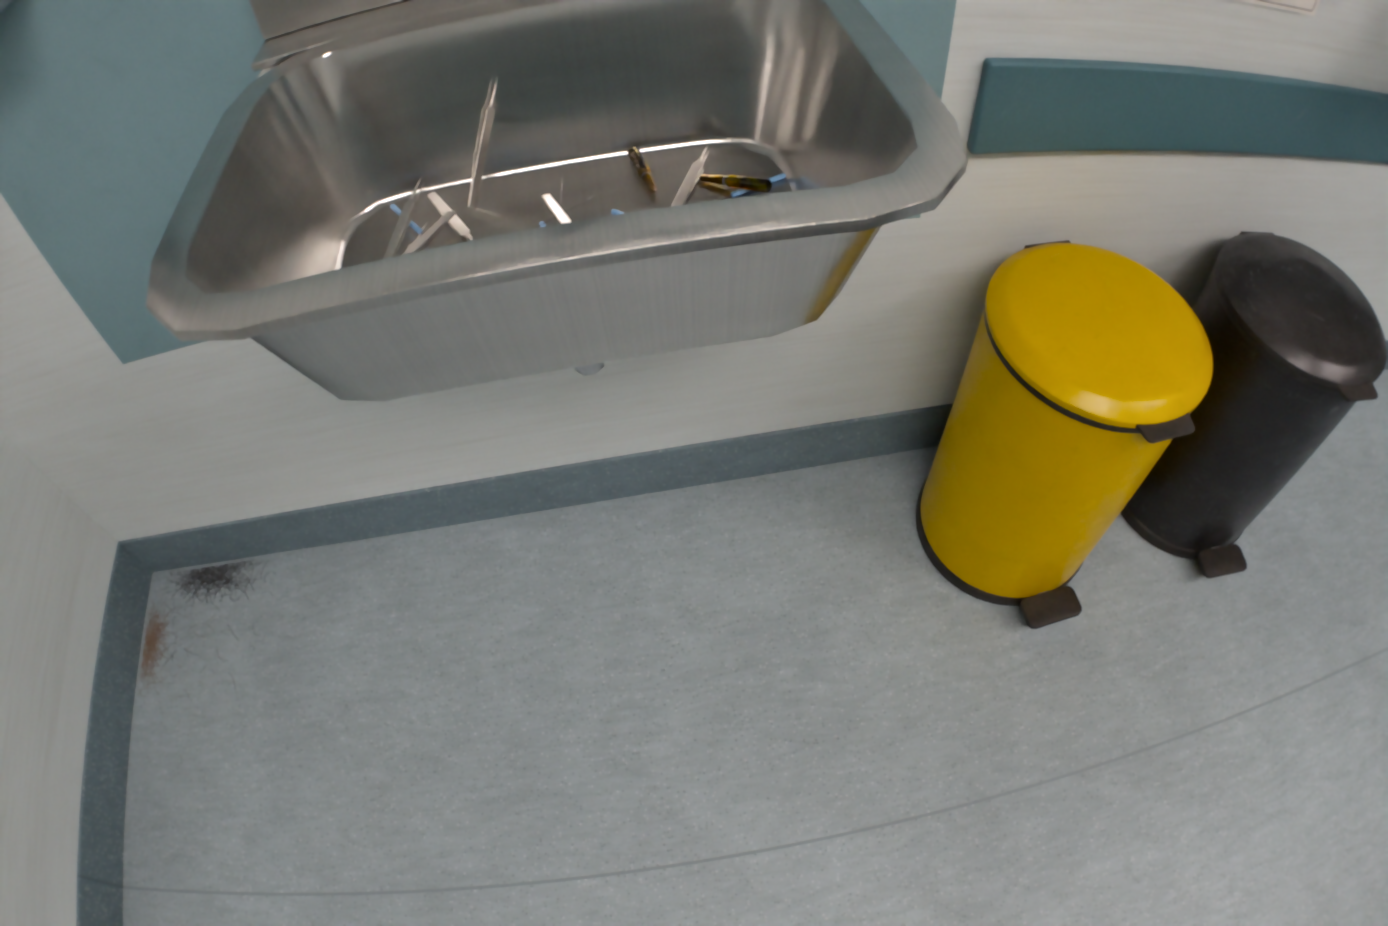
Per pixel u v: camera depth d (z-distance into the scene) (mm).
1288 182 888
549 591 1210
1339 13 646
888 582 1185
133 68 560
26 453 944
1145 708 1035
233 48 579
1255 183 888
